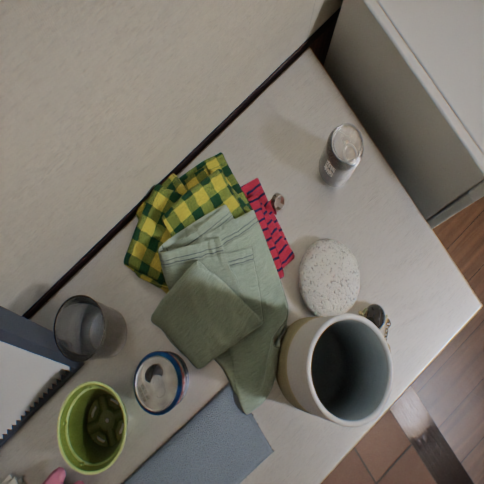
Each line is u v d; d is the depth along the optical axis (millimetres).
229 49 656
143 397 667
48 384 756
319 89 846
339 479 1631
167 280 761
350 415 563
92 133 554
